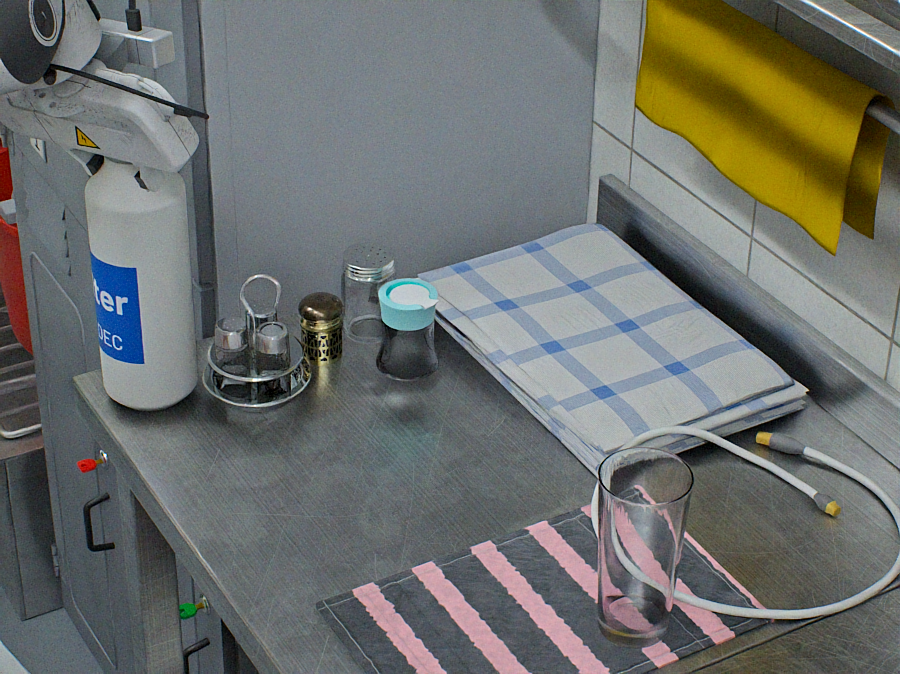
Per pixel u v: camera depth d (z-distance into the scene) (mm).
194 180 1829
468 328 1843
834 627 1538
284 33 1797
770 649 1515
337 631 1522
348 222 1942
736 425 1753
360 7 1825
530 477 1694
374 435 1742
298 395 1792
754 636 1527
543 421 1755
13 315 2880
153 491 1672
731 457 1722
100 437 1777
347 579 1578
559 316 1862
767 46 1629
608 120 2017
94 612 2634
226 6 1752
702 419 1733
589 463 1698
